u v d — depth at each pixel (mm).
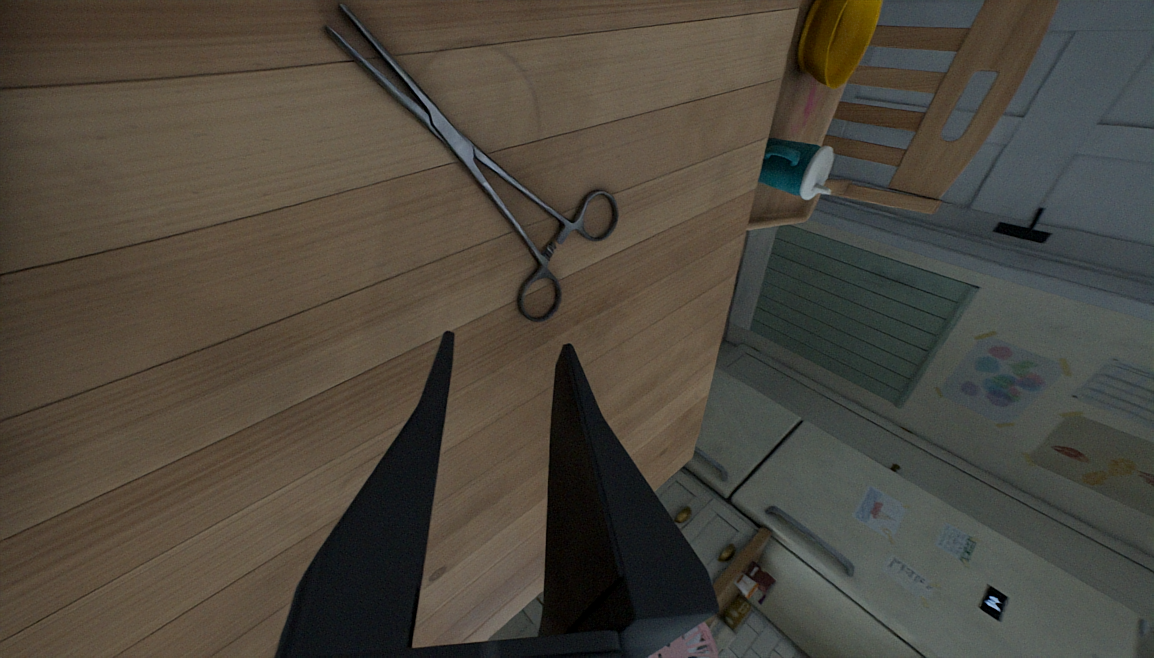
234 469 208
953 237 1905
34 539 172
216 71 144
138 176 143
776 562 1912
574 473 125
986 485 2037
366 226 197
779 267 2440
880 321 2157
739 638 2098
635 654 116
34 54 122
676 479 2085
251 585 245
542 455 382
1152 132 1480
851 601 1681
